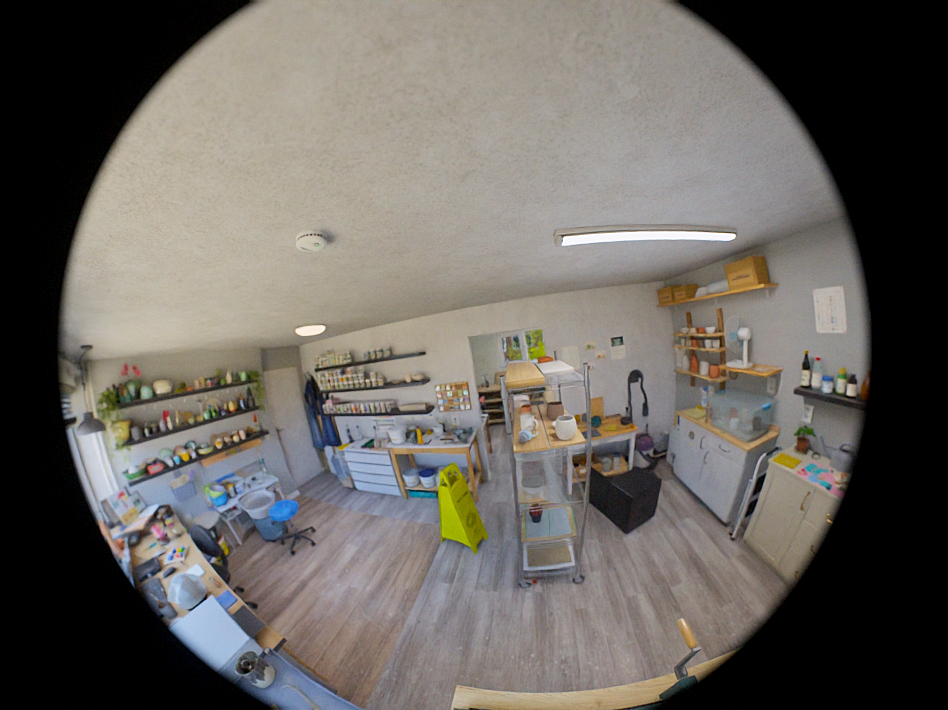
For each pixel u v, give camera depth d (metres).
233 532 1.320
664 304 2.189
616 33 0.098
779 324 0.741
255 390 2.228
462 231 0.840
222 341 1.609
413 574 1.438
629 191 0.552
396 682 0.451
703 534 0.935
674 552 0.951
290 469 2.837
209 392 1.734
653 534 1.240
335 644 0.638
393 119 0.283
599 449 2.661
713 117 0.168
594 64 0.162
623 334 2.531
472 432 2.824
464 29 0.126
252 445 2.041
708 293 1.465
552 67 0.184
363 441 3.181
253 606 0.687
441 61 0.177
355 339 3.316
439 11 0.097
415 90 0.227
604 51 0.133
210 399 1.729
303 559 1.431
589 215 0.753
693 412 1.644
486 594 1.178
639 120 0.259
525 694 0.204
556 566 1.180
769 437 0.747
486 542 1.805
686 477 1.544
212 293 0.672
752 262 0.813
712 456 1.209
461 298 2.249
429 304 2.291
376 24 0.100
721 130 0.188
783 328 0.707
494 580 1.315
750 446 0.813
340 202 0.497
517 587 1.201
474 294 2.147
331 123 0.248
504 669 0.536
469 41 0.146
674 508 1.393
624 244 1.073
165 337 0.854
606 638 0.565
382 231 0.721
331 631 0.735
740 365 1.064
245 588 0.835
